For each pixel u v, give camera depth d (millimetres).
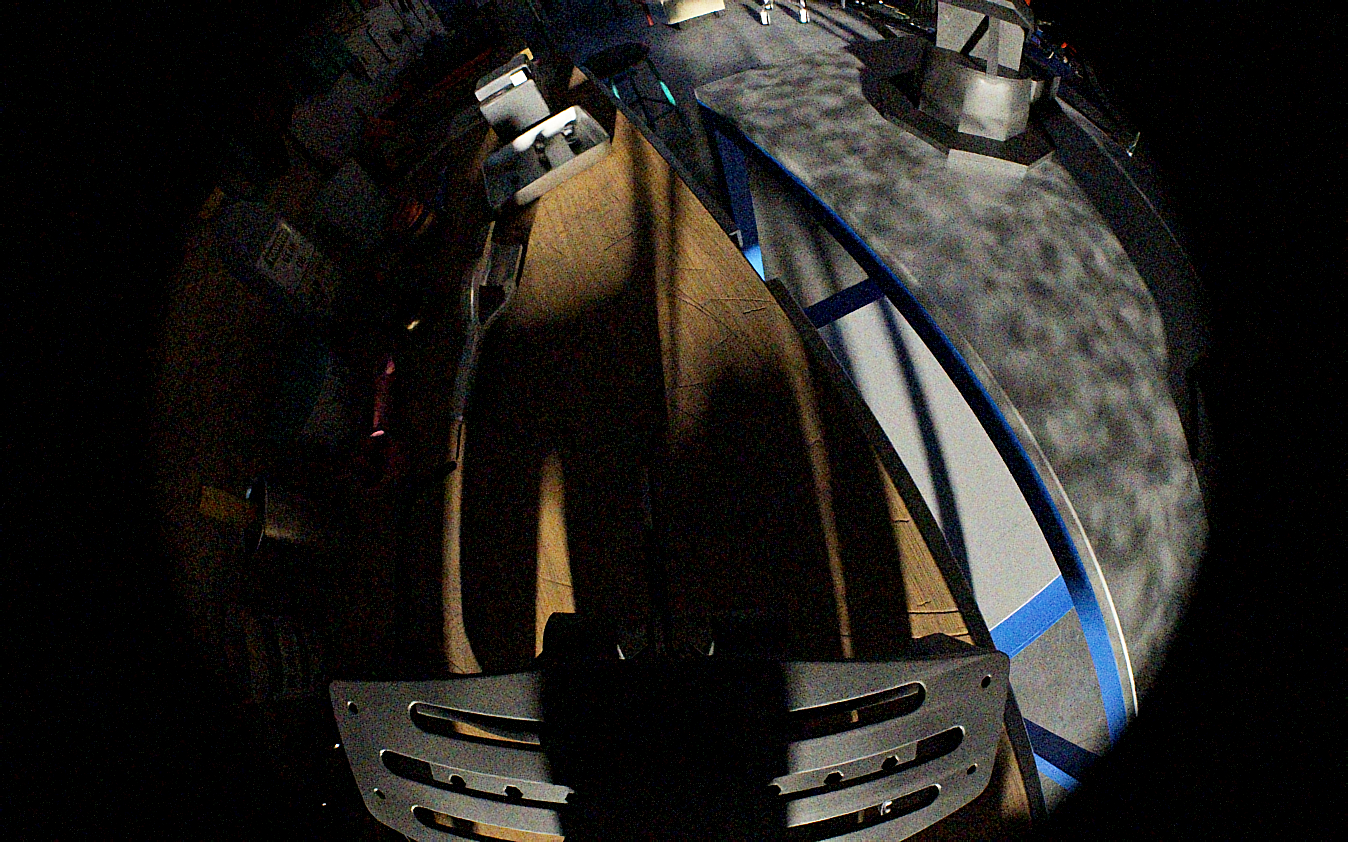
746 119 373
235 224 202
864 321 795
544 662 87
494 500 235
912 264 261
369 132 620
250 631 160
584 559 208
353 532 260
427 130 590
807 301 1213
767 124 361
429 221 352
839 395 205
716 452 211
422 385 292
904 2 1269
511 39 701
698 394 226
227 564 206
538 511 225
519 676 60
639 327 253
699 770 53
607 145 324
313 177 485
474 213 371
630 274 272
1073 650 642
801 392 211
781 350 222
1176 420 157
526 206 345
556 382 254
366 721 55
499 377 270
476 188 395
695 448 215
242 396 289
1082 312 210
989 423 243
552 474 231
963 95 253
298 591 260
